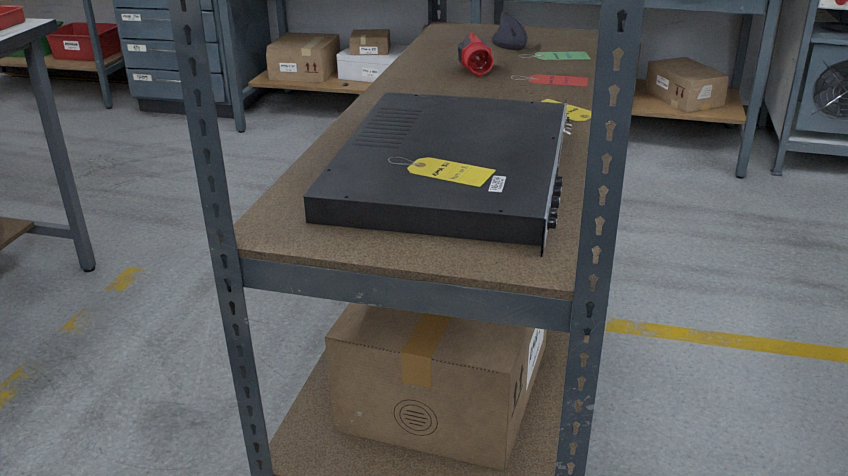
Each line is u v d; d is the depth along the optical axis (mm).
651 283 2621
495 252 992
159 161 3582
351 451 1260
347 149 1181
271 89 4439
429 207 1010
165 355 2315
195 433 2025
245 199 3222
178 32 872
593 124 801
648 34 3804
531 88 1550
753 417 2042
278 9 4146
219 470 1910
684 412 2066
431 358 1155
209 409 2106
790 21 3322
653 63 3604
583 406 987
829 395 2109
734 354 2278
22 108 4271
